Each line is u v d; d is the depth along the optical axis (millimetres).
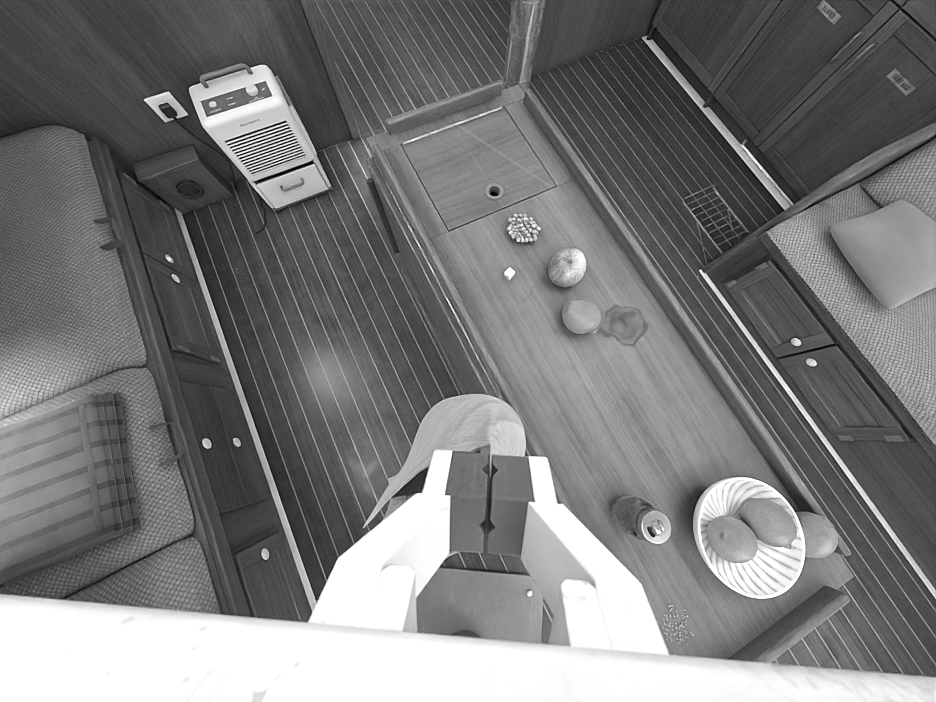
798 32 1310
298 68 1252
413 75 1725
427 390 1314
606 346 615
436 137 719
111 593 753
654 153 1666
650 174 1632
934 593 1209
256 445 1234
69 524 727
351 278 1421
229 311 1359
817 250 1081
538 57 1683
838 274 1060
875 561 1228
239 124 1109
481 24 1842
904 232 964
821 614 492
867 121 1249
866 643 1159
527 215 679
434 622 1107
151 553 799
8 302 905
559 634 52
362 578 53
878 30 1132
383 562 56
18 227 963
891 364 1012
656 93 1770
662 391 598
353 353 1338
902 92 1147
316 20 1144
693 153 1678
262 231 1458
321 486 1208
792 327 1252
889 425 1103
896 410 1060
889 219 992
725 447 577
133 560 785
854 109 1266
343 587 52
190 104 1195
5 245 945
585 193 698
